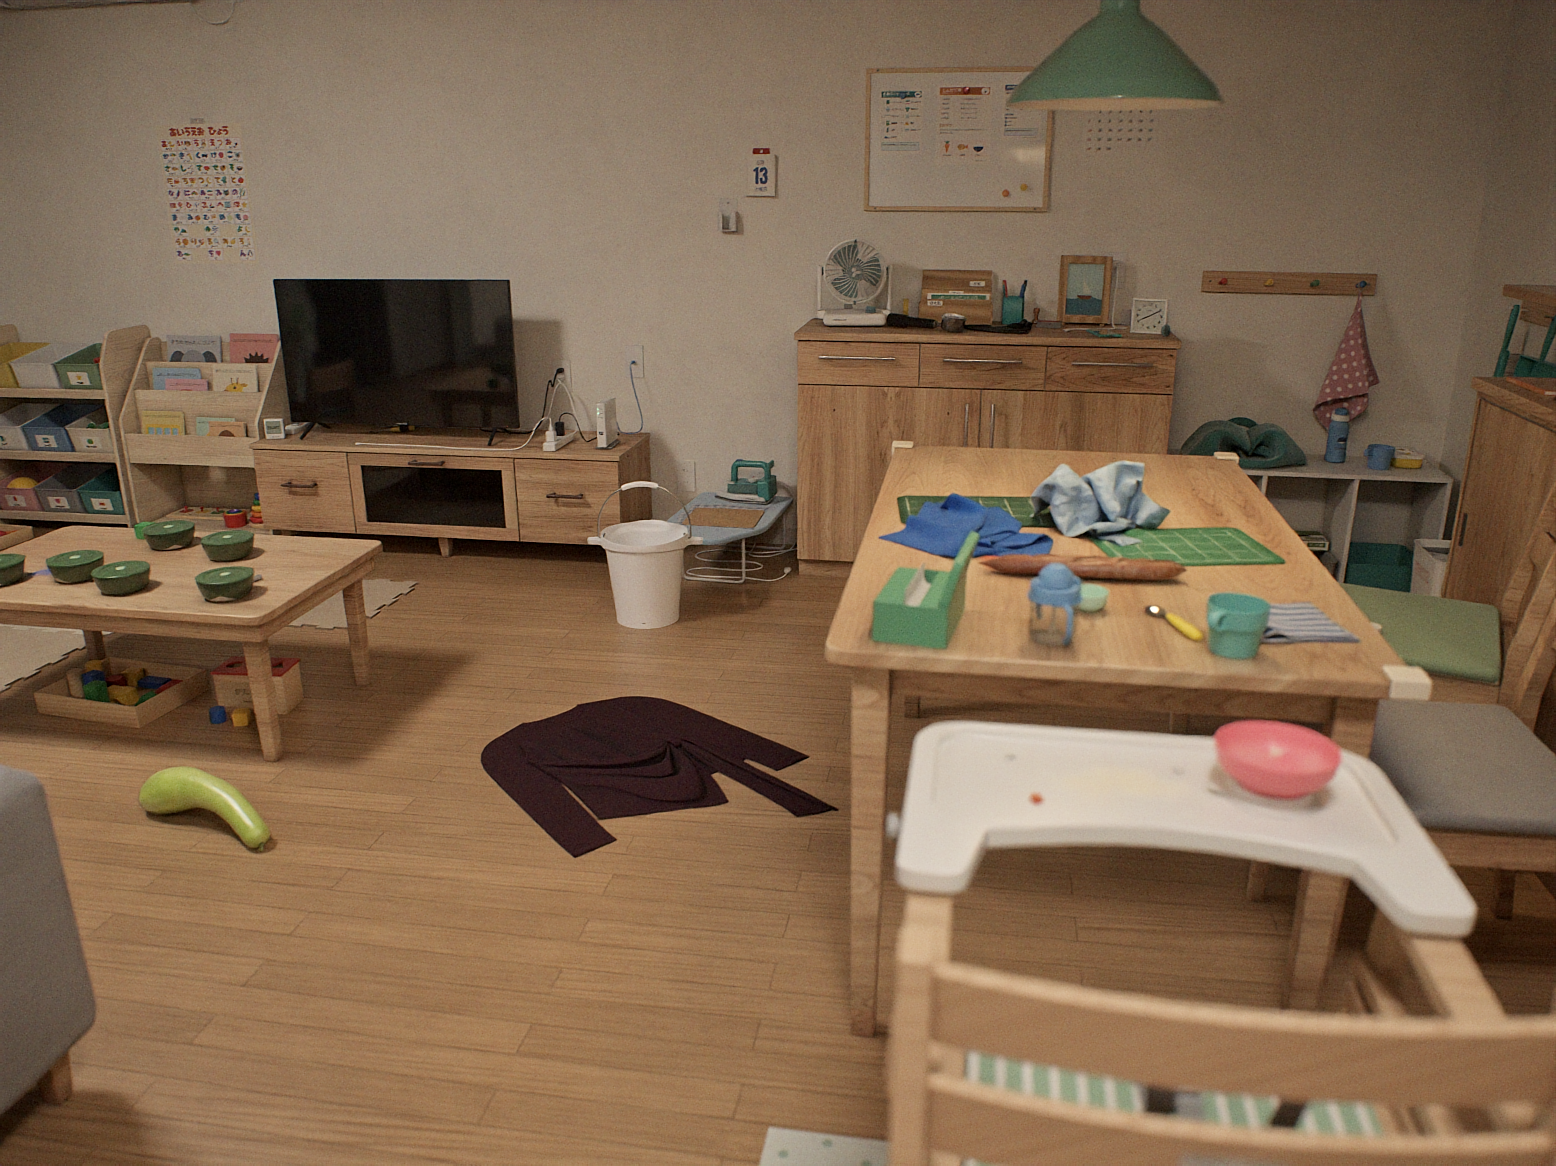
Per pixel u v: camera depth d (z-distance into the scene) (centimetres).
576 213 424.8
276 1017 196.2
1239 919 221.9
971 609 181.3
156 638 359.8
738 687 324.7
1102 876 236.2
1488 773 184.5
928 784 123.0
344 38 418.5
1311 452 408.0
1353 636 168.6
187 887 232.5
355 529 432.9
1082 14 376.8
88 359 462.0
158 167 445.7
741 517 411.5
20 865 160.0
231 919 222.5
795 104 400.4
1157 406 372.3
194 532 316.4
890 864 240.9
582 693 321.2
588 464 409.2
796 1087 181.4
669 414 442.9
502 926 221.0
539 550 444.1
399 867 239.9
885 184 403.0
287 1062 186.1
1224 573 197.3
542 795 266.9
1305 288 390.1
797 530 405.8
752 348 429.7
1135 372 370.2
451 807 263.0
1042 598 165.0
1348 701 159.9
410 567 425.2
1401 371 394.6
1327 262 387.8
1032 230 400.5
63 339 476.0
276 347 457.1
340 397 433.4
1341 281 387.5
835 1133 172.5
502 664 340.4
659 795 264.7
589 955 212.7
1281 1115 82.0
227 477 480.6
